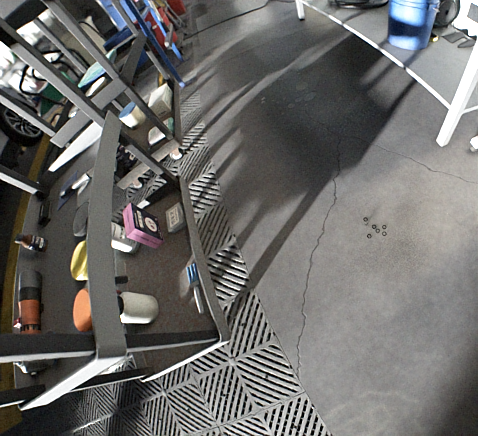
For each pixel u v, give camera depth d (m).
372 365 0.668
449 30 0.961
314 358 0.676
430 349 0.678
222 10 1.666
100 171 0.302
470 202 0.832
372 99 1.005
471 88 0.613
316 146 0.916
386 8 1.052
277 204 0.837
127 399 0.584
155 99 0.825
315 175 0.872
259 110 1.003
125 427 0.539
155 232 0.644
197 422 0.611
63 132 0.388
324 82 1.055
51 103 0.901
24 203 0.962
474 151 0.906
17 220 0.904
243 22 1.442
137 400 0.589
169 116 0.888
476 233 0.794
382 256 0.773
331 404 0.629
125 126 0.874
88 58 1.202
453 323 0.701
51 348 0.125
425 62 0.827
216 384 0.640
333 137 0.930
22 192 1.020
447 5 0.787
